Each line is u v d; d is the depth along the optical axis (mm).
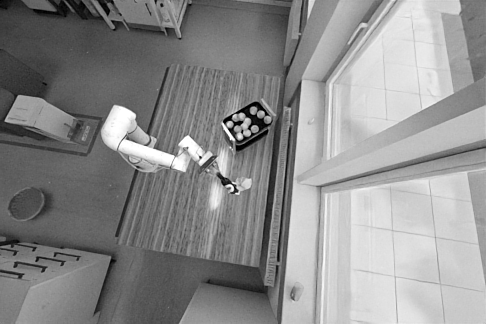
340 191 1144
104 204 2132
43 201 2050
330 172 952
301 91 1614
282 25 2844
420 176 633
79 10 2711
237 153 1553
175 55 2686
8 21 2834
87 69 2614
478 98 345
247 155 1549
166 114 1644
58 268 1451
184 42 2748
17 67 2156
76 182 2197
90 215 2100
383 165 725
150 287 1917
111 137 918
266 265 1485
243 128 1263
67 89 2527
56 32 2784
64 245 2017
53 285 1305
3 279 1139
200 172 971
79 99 2488
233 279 1941
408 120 493
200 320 1247
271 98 1693
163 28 2657
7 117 1749
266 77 1751
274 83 1735
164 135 1592
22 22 2830
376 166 749
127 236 1379
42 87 2533
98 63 2642
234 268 1968
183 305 1877
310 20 1645
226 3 2888
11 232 2048
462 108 369
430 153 558
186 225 1402
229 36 2783
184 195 1460
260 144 1575
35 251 1730
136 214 1420
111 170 2237
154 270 1959
